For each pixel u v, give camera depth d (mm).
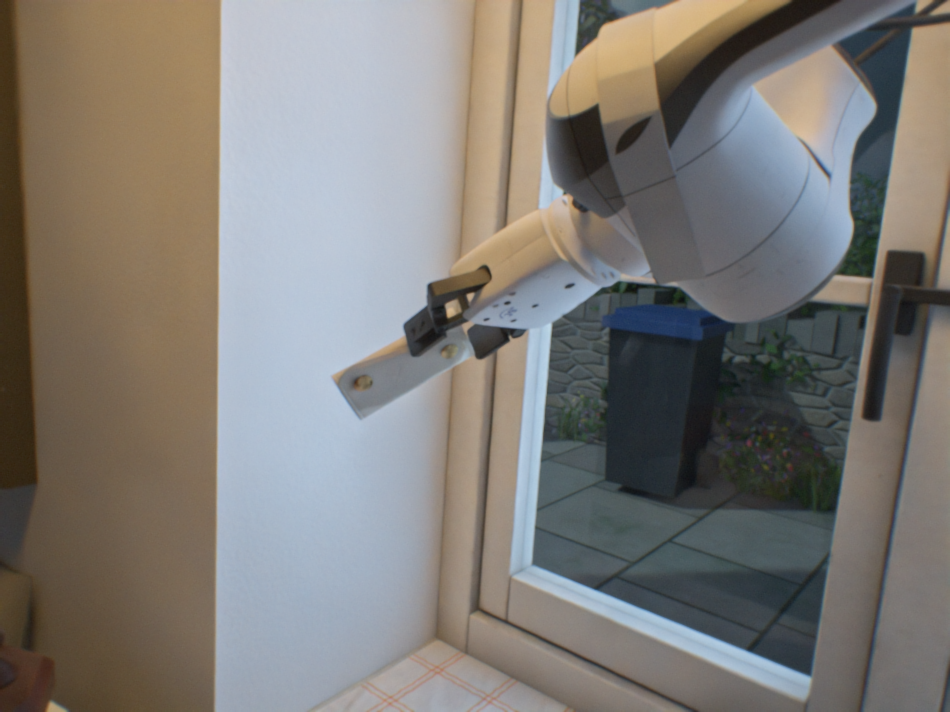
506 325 584
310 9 625
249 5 580
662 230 357
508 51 761
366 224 712
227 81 576
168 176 632
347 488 747
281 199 632
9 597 901
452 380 847
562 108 348
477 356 653
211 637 654
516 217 788
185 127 608
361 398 619
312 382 690
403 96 723
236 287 611
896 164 561
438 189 783
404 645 859
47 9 751
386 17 691
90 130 715
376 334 745
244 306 619
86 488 793
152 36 628
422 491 841
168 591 697
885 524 588
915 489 560
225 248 597
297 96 628
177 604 688
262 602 684
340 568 757
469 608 865
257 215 616
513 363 807
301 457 694
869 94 399
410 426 807
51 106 765
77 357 778
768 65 304
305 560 718
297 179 641
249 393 637
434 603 892
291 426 678
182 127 611
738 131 333
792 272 369
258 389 644
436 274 802
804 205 358
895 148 561
